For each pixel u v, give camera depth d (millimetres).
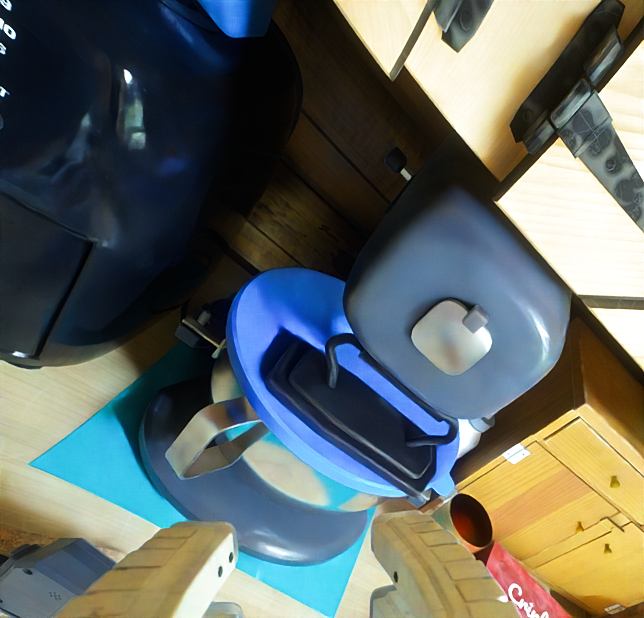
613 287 355
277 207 697
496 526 803
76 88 349
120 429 528
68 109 353
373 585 664
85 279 422
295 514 587
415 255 325
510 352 364
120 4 367
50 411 497
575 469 705
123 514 495
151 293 482
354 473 451
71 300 435
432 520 187
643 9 280
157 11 390
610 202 317
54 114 355
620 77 277
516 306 341
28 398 492
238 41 448
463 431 720
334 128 631
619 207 319
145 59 358
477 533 720
